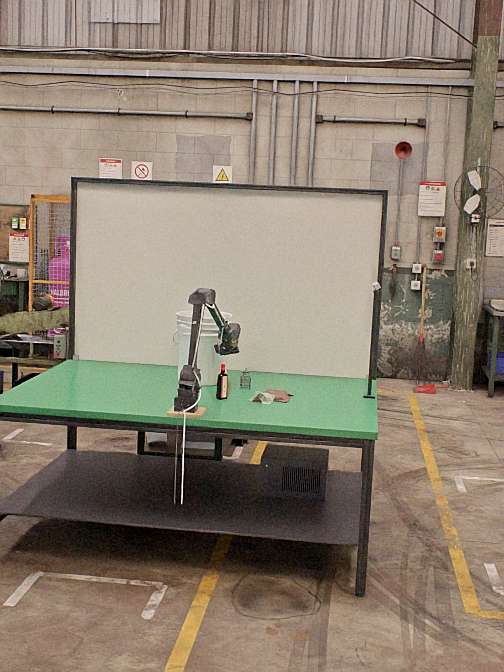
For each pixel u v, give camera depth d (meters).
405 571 4.494
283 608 4.027
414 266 9.257
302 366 5.326
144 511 4.491
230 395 4.677
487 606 4.139
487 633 3.875
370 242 5.176
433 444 6.925
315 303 5.265
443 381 9.395
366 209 5.153
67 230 9.004
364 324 5.245
